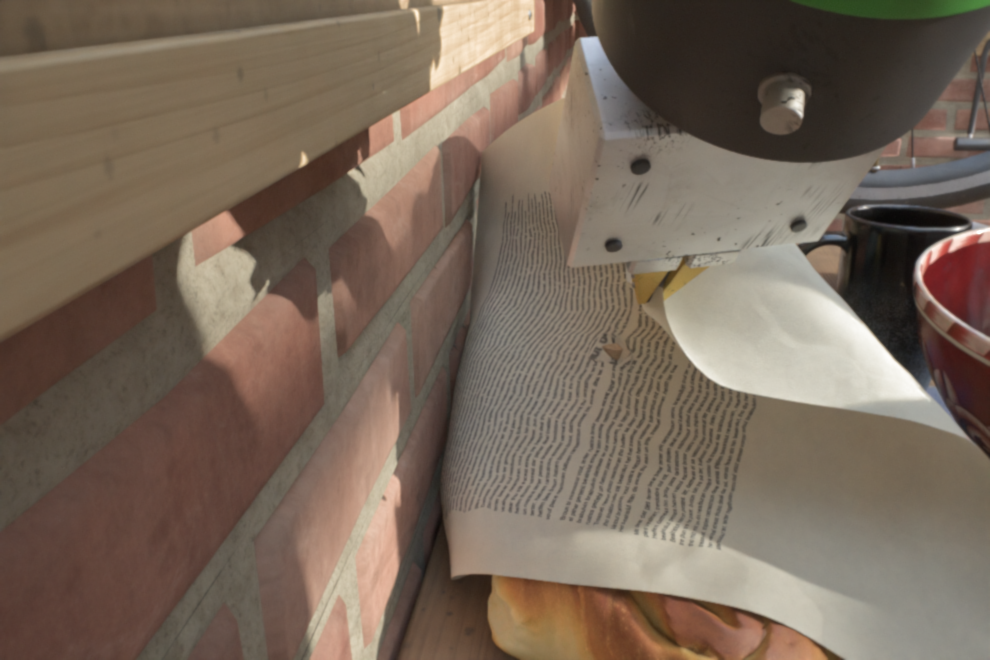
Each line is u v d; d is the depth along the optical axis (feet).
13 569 0.452
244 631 0.772
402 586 1.397
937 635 1.179
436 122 1.543
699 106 0.702
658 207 0.944
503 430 1.443
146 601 0.587
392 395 1.256
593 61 0.856
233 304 0.723
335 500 0.996
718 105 0.691
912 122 0.730
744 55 0.639
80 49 0.369
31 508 0.484
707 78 0.675
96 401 0.535
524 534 1.288
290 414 0.838
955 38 0.622
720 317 1.268
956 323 1.360
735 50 0.639
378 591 1.216
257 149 0.543
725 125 0.705
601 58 0.858
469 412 1.532
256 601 0.792
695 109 0.707
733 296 1.275
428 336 1.500
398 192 1.260
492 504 1.350
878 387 1.180
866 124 0.690
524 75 2.937
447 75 1.158
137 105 0.404
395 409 1.278
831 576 1.210
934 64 0.644
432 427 1.565
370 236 1.101
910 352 1.933
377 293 1.146
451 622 1.335
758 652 1.070
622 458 1.358
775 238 1.051
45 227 0.341
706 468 1.351
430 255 1.512
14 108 0.321
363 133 1.053
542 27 3.593
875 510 1.305
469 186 1.849
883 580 1.231
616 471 1.342
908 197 2.878
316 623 0.968
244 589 0.766
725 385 1.188
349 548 1.084
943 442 1.255
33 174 0.333
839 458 1.353
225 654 0.712
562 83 5.231
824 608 1.151
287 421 0.831
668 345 1.489
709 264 1.110
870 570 1.239
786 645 1.077
